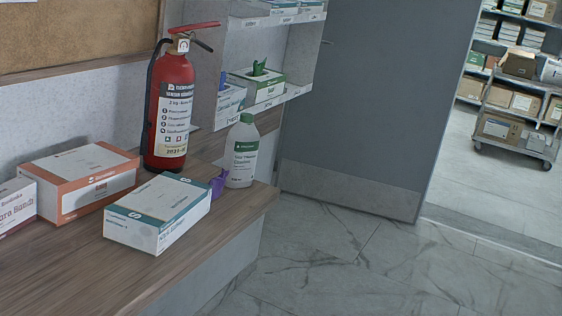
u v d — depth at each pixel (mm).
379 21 3097
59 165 1087
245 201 1289
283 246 2962
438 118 3216
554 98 6512
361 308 2567
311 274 2758
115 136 1376
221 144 1905
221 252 2250
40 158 1161
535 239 3638
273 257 2841
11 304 820
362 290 2708
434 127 3240
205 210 1187
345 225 3324
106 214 1014
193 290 2112
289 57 2194
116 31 1242
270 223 3174
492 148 5472
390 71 3182
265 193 1349
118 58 1267
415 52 3114
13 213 980
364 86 3245
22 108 1073
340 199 3528
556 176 5018
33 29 1025
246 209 1252
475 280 2995
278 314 2414
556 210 4209
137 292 906
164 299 1908
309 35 2133
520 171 4950
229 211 1229
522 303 2859
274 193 1360
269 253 2870
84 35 1154
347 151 3407
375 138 3340
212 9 1430
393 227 3417
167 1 1394
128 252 1008
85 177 1065
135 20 1290
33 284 873
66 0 1077
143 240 1006
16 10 976
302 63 2179
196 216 1146
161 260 1004
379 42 3138
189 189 1150
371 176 3431
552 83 4920
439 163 4728
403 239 3292
